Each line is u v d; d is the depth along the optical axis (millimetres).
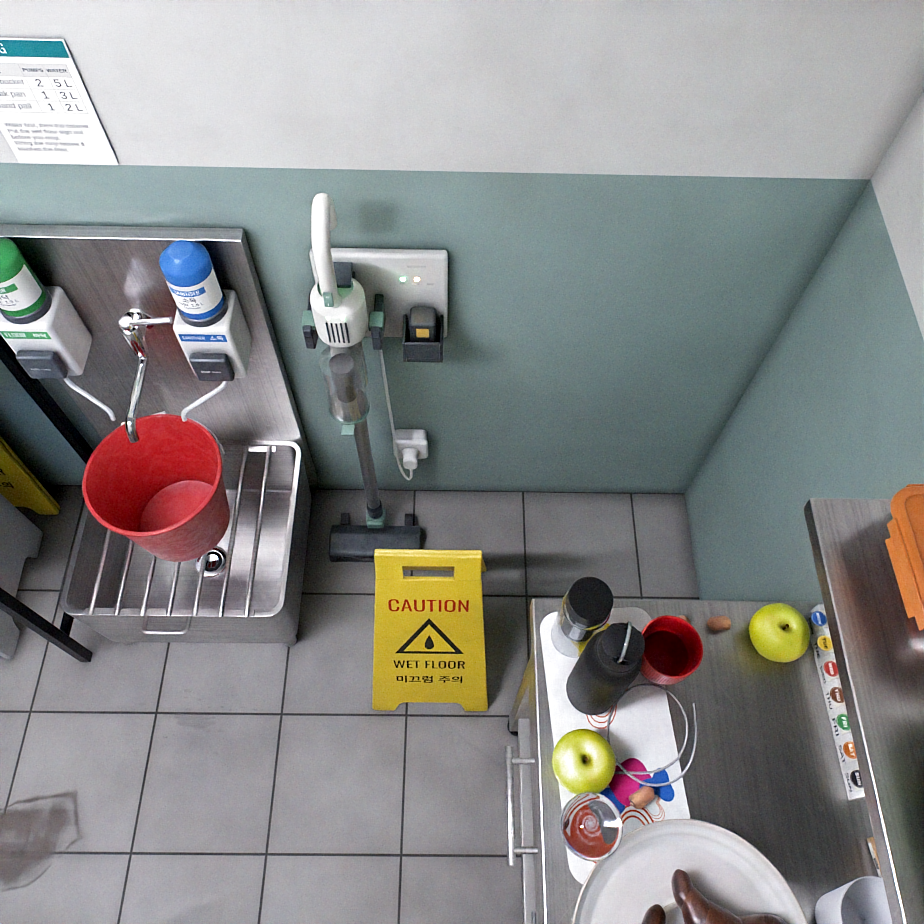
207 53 1109
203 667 2037
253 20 1067
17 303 1390
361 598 2131
